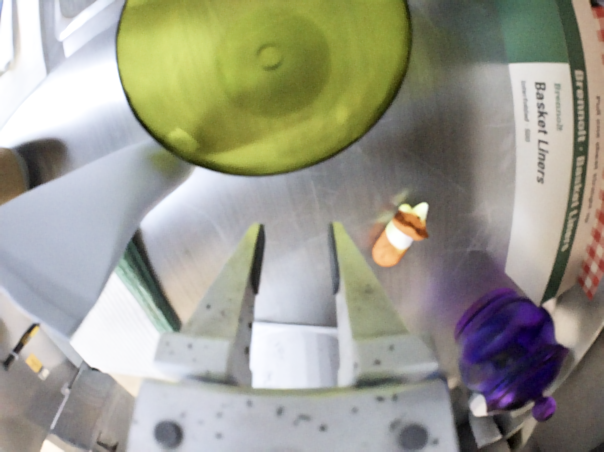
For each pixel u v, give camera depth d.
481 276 0.228
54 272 0.051
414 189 0.184
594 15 0.053
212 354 0.062
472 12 0.119
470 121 0.159
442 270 0.221
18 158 0.138
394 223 0.180
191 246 0.201
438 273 0.222
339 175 0.178
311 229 0.197
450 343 0.277
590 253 0.138
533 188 0.159
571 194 0.120
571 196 0.121
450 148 0.169
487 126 0.160
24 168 0.147
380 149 0.170
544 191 0.147
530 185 0.162
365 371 0.059
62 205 0.065
